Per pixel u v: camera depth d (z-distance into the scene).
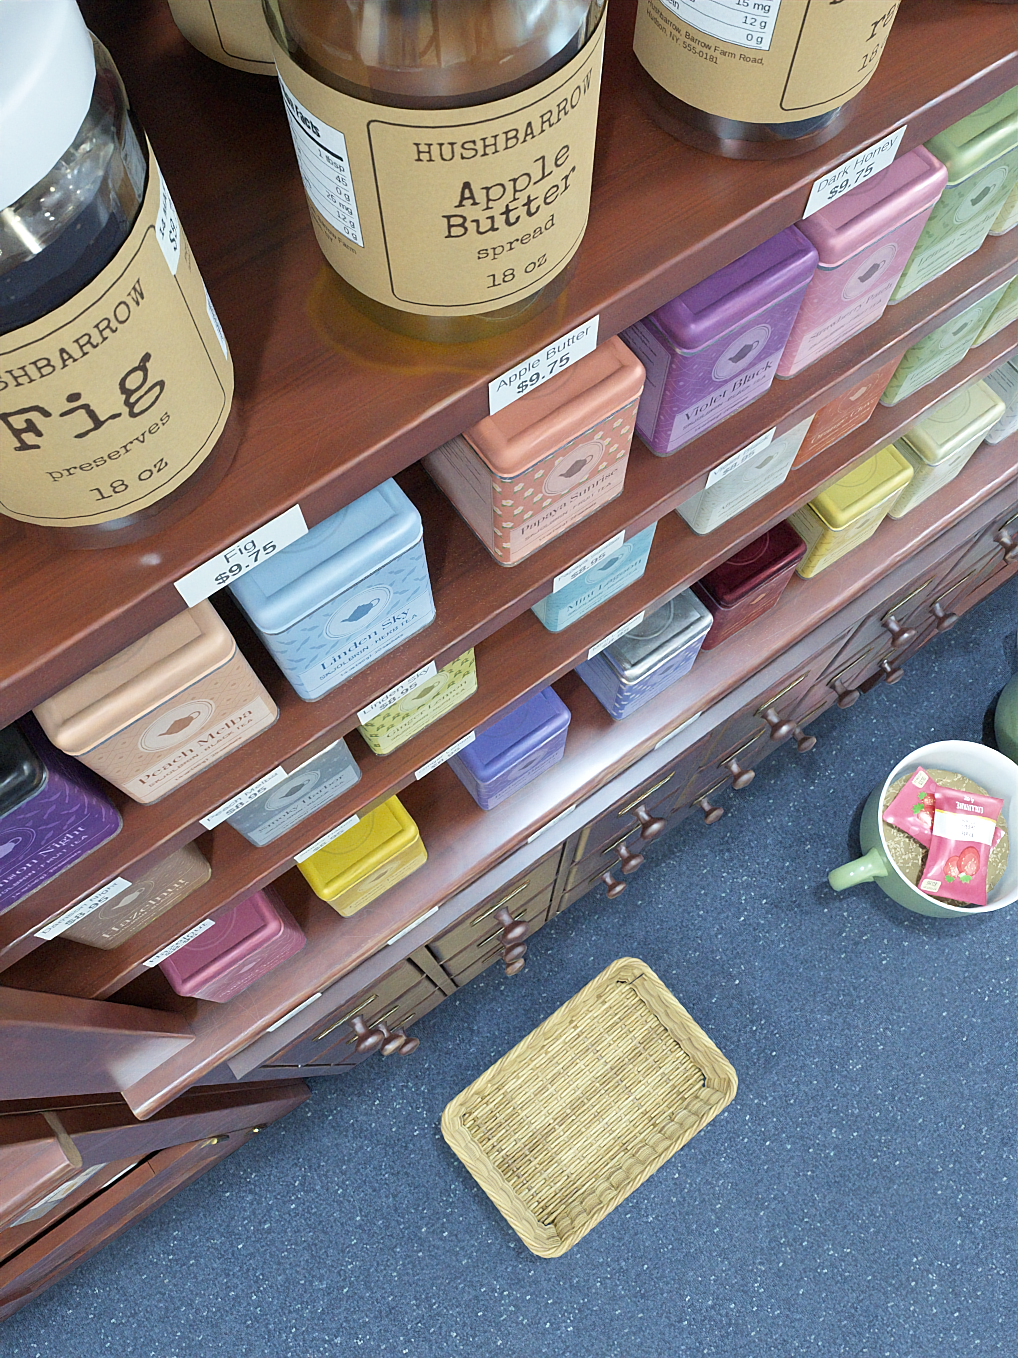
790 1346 1.442
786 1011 1.580
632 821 0.936
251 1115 1.249
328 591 0.382
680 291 0.338
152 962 0.565
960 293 0.526
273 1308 1.452
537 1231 1.436
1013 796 1.548
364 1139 1.521
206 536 0.292
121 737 0.379
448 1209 1.493
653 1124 1.525
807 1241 1.483
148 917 0.555
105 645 0.293
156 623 0.301
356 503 0.387
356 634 0.429
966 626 1.769
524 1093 1.538
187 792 0.446
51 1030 0.469
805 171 0.332
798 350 0.488
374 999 0.778
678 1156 1.517
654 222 0.326
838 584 0.783
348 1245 1.477
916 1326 1.450
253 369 0.308
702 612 0.677
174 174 0.330
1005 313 0.657
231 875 0.571
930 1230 1.488
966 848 1.494
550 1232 1.447
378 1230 1.484
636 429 0.497
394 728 0.563
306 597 0.377
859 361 0.513
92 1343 1.435
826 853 1.652
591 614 0.619
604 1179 1.494
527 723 0.654
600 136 0.336
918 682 1.739
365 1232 1.483
